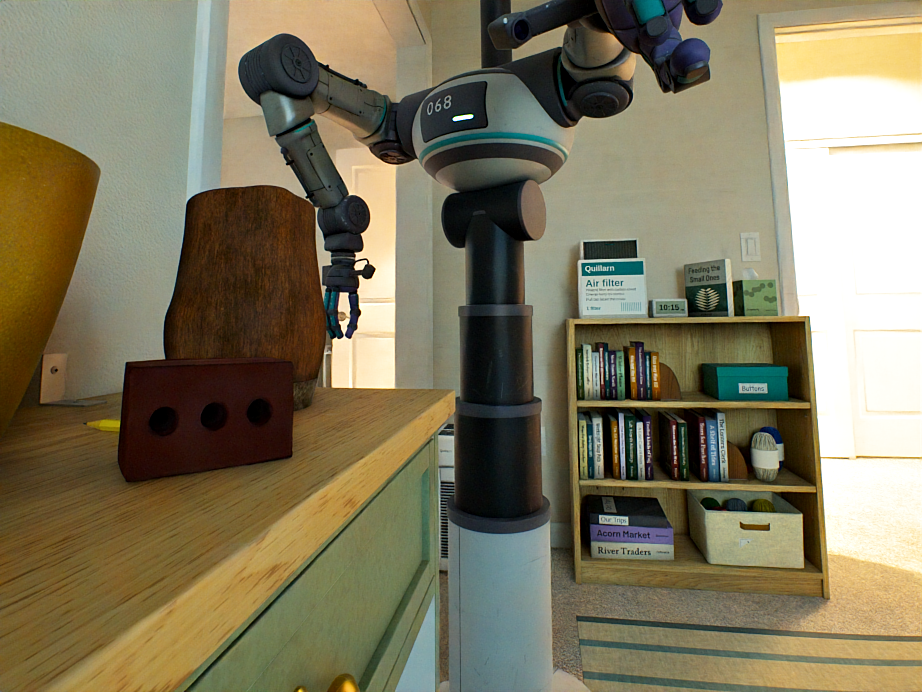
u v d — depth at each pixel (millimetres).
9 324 225
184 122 663
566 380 2005
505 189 741
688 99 2038
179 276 397
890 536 1958
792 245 1906
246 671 184
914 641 1293
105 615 121
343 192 752
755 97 1994
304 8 2982
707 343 1904
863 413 3103
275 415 262
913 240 3150
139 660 116
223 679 170
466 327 739
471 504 695
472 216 758
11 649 106
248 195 394
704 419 1660
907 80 3203
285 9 2988
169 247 631
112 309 543
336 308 734
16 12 446
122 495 207
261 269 388
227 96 4130
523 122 683
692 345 1913
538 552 683
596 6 228
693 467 1726
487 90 681
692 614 1468
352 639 301
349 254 757
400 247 2052
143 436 228
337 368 3235
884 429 3067
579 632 1385
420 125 737
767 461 1610
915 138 3164
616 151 2065
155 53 613
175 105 646
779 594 1560
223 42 727
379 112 808
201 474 237
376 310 3230
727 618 1444
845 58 3282
